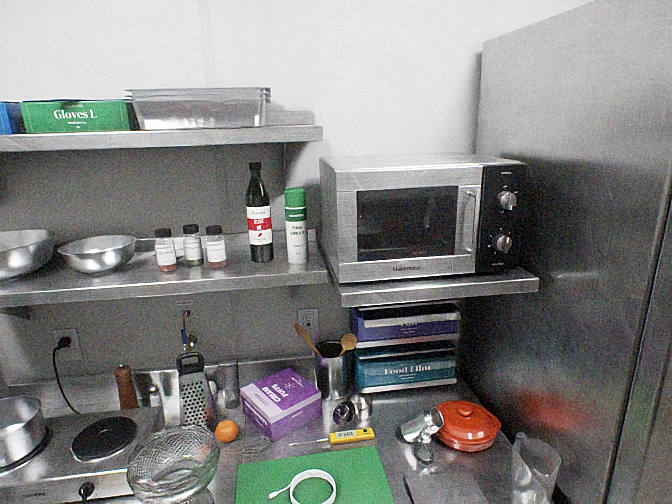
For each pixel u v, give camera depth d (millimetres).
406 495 1041
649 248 728
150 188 1268
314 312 1459
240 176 1294
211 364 1443
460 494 1019
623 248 784
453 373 1430
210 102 970
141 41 1153
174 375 1426
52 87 1156
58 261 1237
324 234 1221
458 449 1157
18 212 1237
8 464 1047
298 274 1095
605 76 799
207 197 1299
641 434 772
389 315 1318
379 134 1315
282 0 1171
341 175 903
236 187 1302
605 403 855
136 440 1136
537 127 1015
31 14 1101
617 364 817
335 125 1289
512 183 963
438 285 985
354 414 1281
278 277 1090
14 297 1012
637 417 778
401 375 1403
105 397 1415
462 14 1246
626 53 748
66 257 1069
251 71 1213
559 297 976
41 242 1091
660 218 706
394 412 1335
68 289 1025
